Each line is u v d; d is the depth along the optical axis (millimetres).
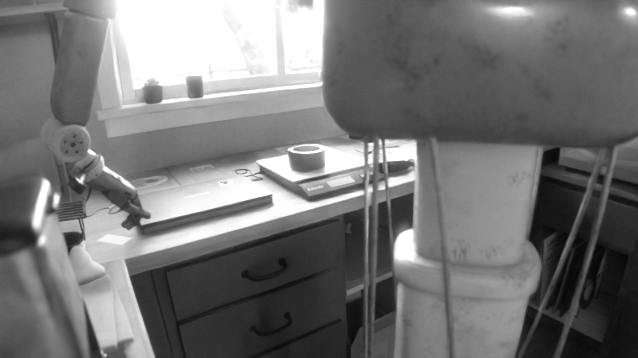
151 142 1276
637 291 1158
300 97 1519
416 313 456
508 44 282
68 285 272
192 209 881
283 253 936
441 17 290
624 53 261
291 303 987
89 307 505
